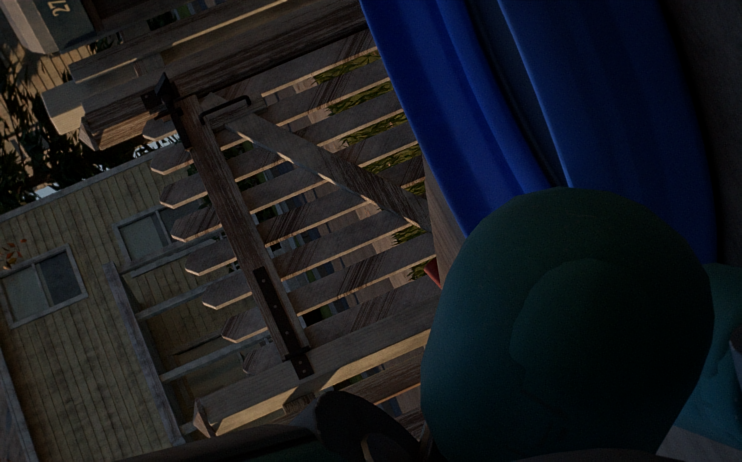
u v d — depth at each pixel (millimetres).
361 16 3947
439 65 460
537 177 444
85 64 4036
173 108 3849
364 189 3696
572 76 287
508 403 104
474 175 459
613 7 293
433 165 460
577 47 288
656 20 294
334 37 3949
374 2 453
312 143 3778
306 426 117
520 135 450
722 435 160
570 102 288
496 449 109
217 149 3801
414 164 3742
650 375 102
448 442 114
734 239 319
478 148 459
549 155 437
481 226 109
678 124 300
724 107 291
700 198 311
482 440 110
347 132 3815
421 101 463
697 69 296
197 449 102
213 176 3764
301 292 3608
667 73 297
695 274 106
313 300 3594
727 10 269
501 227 106
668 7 297
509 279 103
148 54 4037
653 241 104
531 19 285
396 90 462
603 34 291
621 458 58
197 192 3777
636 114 296
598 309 100
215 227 3729
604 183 295
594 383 100
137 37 4059
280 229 3698
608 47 291
